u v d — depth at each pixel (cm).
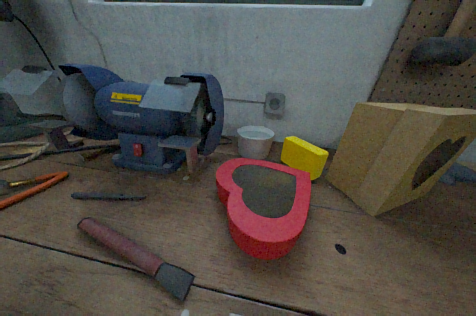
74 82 31.3
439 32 36.2
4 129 43.9
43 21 52.7
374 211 27.3
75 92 31.7
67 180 30.9
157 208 26.2
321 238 23.2
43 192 27.7
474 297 17.8
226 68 49.9
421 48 35.4
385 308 16.3
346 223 26.0
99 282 16.7
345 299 16.8
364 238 23.7
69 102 30.9
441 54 33.4
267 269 18.9
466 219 28.7
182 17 45.3
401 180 23.7
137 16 47.2
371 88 45.8
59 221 22.8
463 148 27.6
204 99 32.1
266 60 46.9
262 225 19.4
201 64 50.6
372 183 26.9
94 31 51.4
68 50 56.1
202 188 31.5
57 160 37.0
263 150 42.3
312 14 40.2
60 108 30.6
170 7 44.7
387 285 18.3
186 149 24.3
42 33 54.8
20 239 20.3
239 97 53.6
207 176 35.3
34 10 51.5
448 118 18.9
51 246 19.7
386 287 18.1
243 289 17.0
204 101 32.2
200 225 23.8
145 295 16.0
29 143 42.0
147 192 29.4
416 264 20.7
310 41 42.9
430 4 34.3
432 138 20.1
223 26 44.6
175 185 31.8
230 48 47.0
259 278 18.0
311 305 16.2
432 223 27.2
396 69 40.8
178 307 15.3
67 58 57.6
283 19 41.6
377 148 26.0
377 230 25.1
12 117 46.9
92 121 35.5
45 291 15.7
